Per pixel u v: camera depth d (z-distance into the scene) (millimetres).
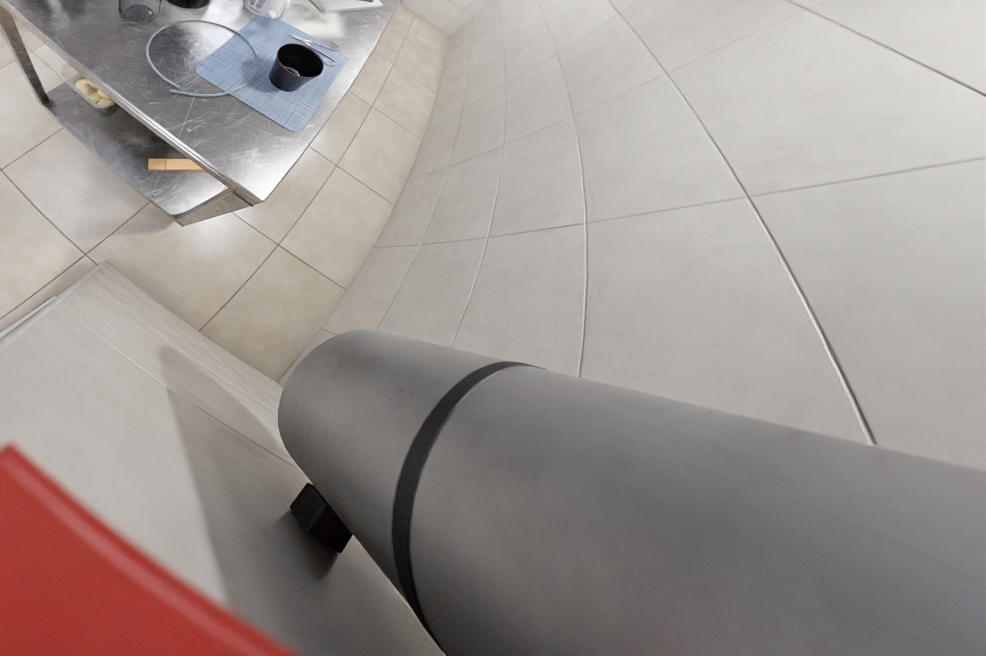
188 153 452
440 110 1520
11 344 151
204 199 1025
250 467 146
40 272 927
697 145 266
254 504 99
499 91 1085
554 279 370
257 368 761
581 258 352
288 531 82
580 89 639
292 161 442
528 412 64
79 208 1109
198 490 95
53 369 154
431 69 1871
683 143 291
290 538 77
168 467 107
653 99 394
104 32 570
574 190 473
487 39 1507
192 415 201
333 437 118
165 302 910
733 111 229
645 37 481
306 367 199
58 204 1107
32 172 1176
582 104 603
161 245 1052
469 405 85
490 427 67
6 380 112
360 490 78
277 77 506
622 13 594
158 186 1041
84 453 89
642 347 173
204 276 986
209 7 650
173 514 71
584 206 423
